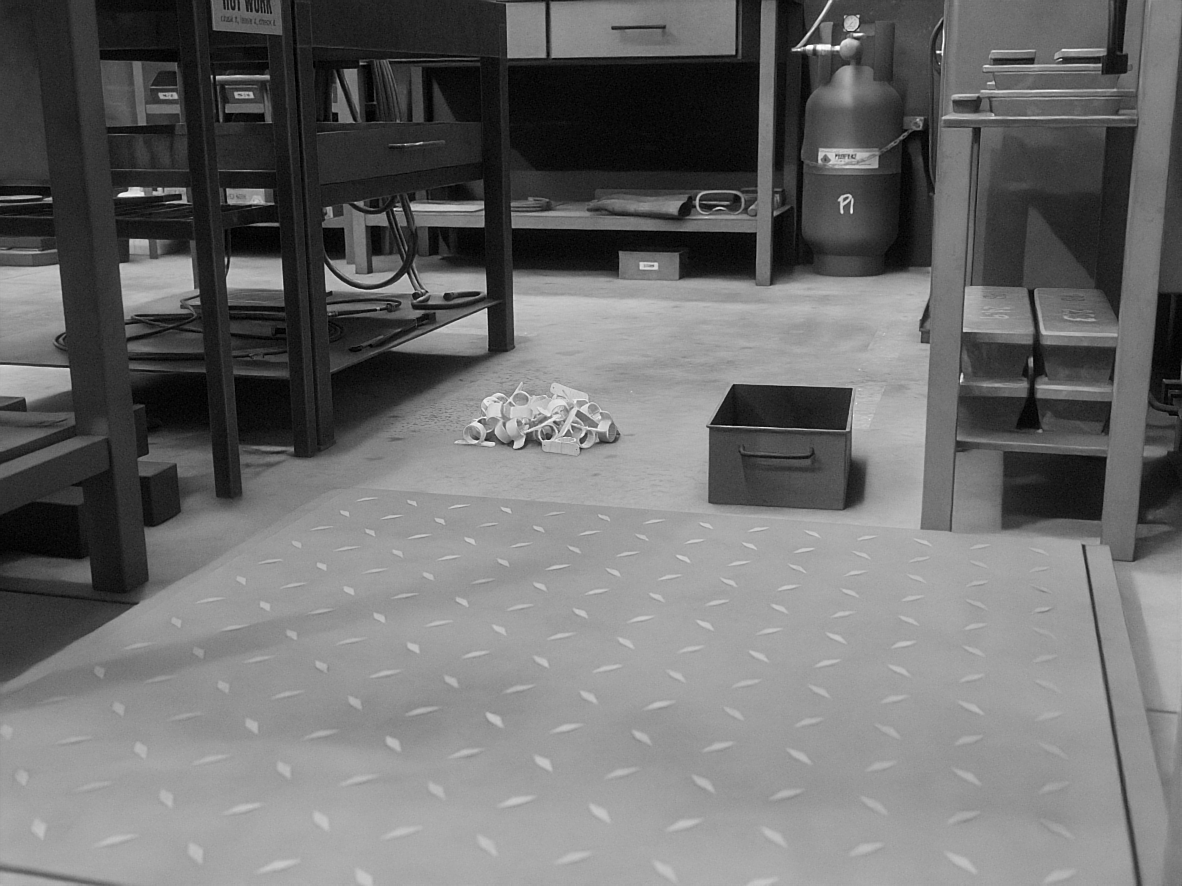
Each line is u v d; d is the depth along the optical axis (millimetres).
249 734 1231
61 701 1301
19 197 2316
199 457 2346
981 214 2340
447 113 5075
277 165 2225
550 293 4199
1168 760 1262
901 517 1982
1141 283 1701
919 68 4586
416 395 2808
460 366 3099
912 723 1239
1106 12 2214
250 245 5425
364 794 1124
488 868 1015
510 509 1884
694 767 1163
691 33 4174
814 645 1415
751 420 2319
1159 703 1378
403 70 5082
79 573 1783
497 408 2421
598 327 3590
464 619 1494
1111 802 1100
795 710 1267
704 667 1364
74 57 1553
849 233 4423
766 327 3565
